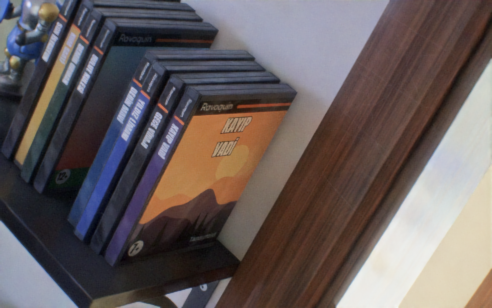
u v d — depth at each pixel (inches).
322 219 34.69
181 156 31.89
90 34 32.67
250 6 36.49
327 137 34.58
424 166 32.87
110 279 32.56
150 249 34.20
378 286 37.26
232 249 37.78
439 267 98.22
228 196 35.84
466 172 36.40
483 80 31.83
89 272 32.33
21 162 35.46
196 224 35.44
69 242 33.22
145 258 34.37
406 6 32.40
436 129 32.50
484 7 30.67
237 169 35.07
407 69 32.35
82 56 32.95
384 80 32.94
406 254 37.28
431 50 31.79
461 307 97.06
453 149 33.79
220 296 38.29
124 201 32.48
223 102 31.67
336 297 35.23
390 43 32.85
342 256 34.54
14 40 39.07
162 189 32.32
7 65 40.32
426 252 39.00
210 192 34.71
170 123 31.24
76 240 33.52
